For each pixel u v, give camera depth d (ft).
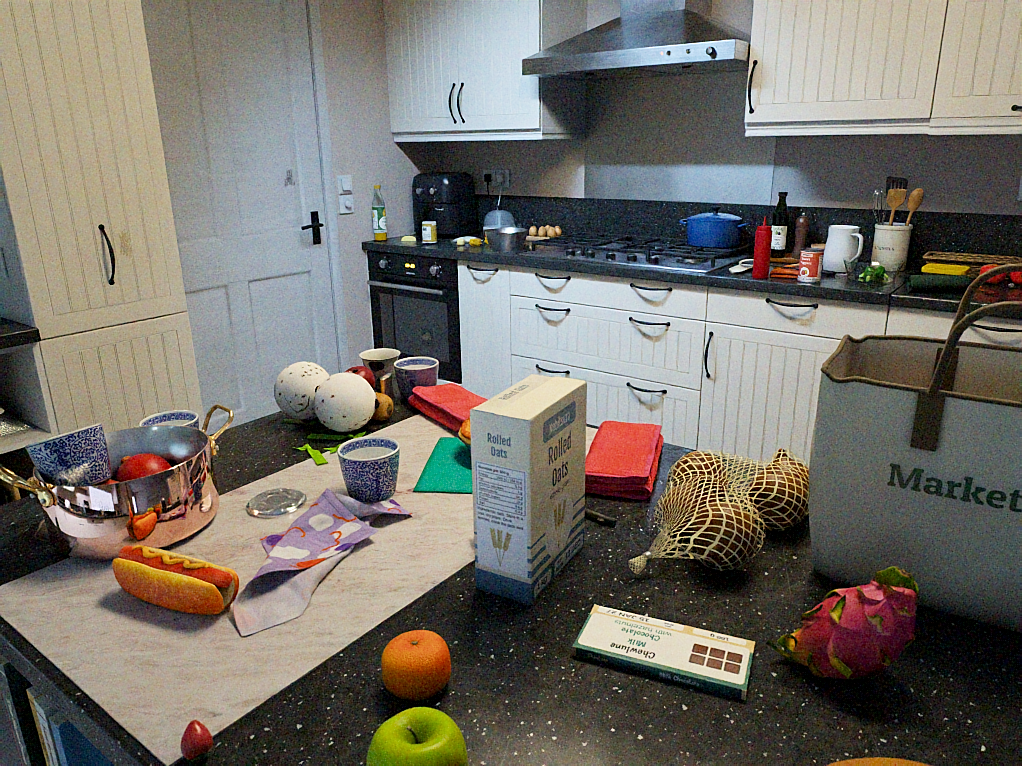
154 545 2.893
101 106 6.825
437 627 2.469
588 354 10.059
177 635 2.436
